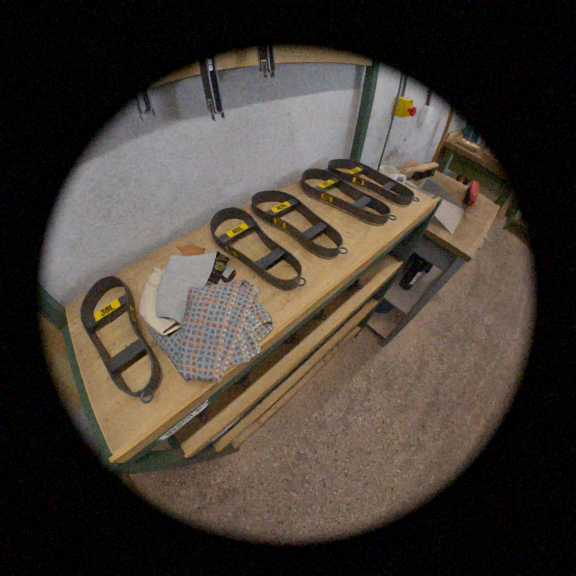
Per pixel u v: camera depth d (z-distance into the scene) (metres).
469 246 0.715
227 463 1.029
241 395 0.566
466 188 0.962
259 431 1.121
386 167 0.847
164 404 0.299
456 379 1.261
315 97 0.513
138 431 0.275
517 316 1.511
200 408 0.328
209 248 0.479
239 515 0.892
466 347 1.380
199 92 0.346
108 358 0.320
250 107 0.430
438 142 1.291
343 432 1.117
